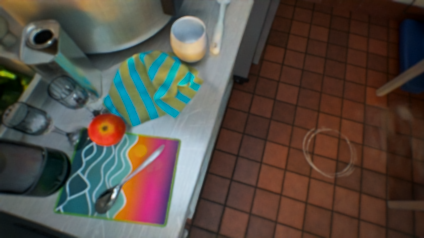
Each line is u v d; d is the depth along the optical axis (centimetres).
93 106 47.4
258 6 87.0
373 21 175.0
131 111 46.9
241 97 149.0
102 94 48.4
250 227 120.3
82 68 41.4
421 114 146.1
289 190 127.5
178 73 47.3
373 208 124.5
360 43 166.8
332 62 160.3
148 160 42.6
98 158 42.9
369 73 157.2
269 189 127.6
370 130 141.5
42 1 35.5
